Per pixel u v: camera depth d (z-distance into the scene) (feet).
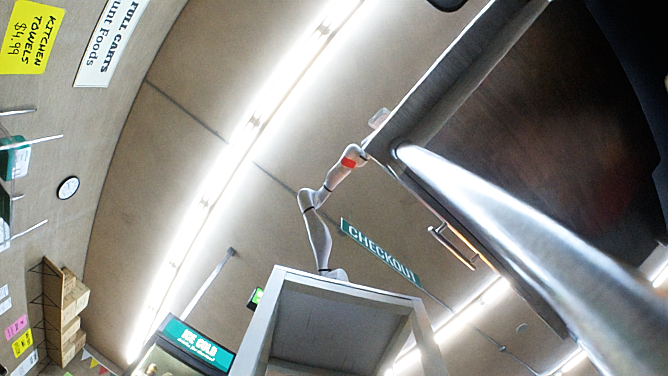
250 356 1.435
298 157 9.674
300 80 8.619
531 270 0.408
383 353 2.704
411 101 1.762
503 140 1.366
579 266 0.309
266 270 11.605
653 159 1.316
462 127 1.353
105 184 10.208
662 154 1.712
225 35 7.979
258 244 11.112
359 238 8.913
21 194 5.677
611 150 1.329
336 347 2.695
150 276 12.088
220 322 13.017
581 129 1.300
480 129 1.351
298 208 10.442
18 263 6.691
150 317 13.047
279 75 8.557
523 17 1.265
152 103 8.876
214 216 10.674
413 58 8.205
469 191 0.689
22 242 6.555
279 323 2.583
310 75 8.548
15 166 3.944
